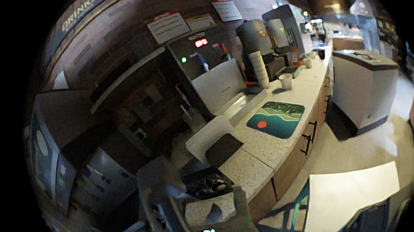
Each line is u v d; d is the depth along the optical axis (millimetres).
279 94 511
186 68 448
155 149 762
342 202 153
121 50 402
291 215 602
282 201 745
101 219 233
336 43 1949
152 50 535
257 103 547
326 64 509
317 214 190
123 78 328
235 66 590
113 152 343
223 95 608
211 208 240
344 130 793
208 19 620
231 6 649
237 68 602
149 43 501
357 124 575
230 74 590
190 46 418
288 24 669
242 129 444
